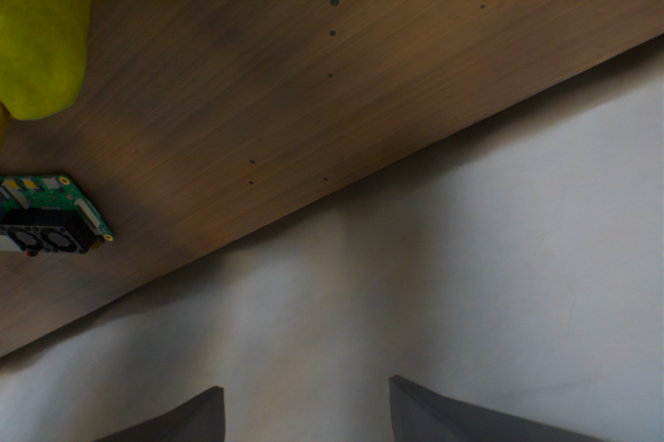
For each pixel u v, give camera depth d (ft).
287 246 0.996
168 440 0.277
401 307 0.683
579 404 0.451
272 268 0.984
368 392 0.631
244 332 0.912
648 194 0.529
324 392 0.683
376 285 0.745
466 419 0.285
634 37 0.559
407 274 0.714
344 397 0.653
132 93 0.754
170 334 1.116
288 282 0.914
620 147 0.592
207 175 0.865
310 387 0.708
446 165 0.805
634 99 0.620
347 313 0.751
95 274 1.200
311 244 0.939
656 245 0.490
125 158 0.868
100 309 1.570
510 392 0.504
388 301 0.707
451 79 0.646
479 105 0.667
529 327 0.534
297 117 0.737
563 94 0.717
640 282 0.479
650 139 0.569
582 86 0.700
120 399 1.092
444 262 0.679
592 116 0.653
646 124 0.585
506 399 0.502
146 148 0.840
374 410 0.607
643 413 0.410
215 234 0.990
